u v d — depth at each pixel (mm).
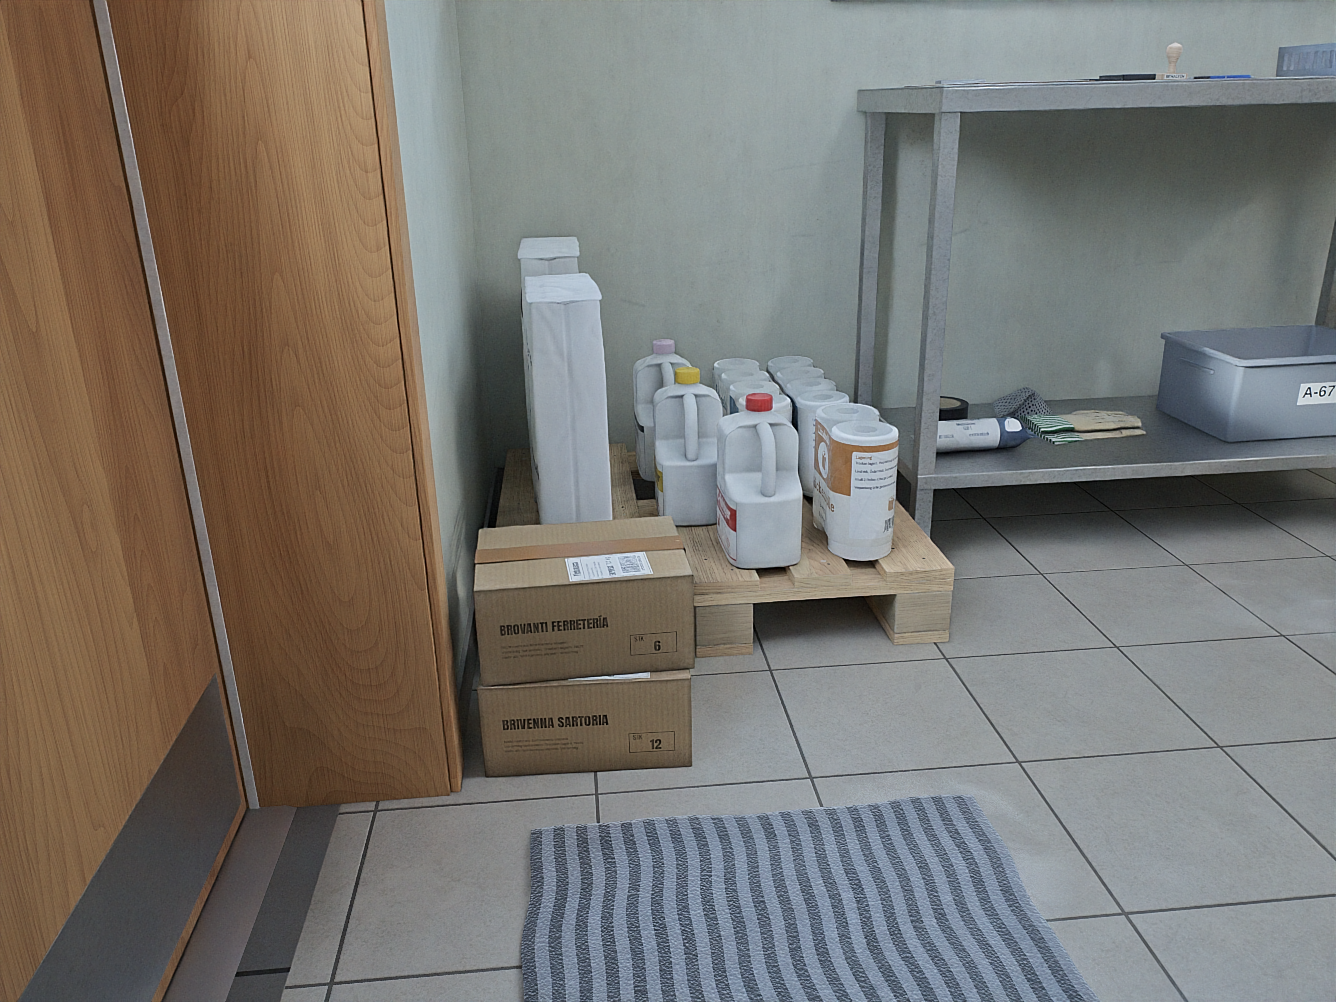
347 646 1379
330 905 1277
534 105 2285
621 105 2301
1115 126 2415
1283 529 2295
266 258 1199
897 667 1777
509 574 1449
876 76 2329
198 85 1131
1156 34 2352
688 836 1368
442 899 1282
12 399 899
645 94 2298
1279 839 1349
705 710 1665
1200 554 2180
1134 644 1832
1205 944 1186
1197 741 1555
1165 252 2530
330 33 1125
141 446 1161
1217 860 1315
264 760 1427
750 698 1696
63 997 928
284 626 1360
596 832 1377
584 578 1427
